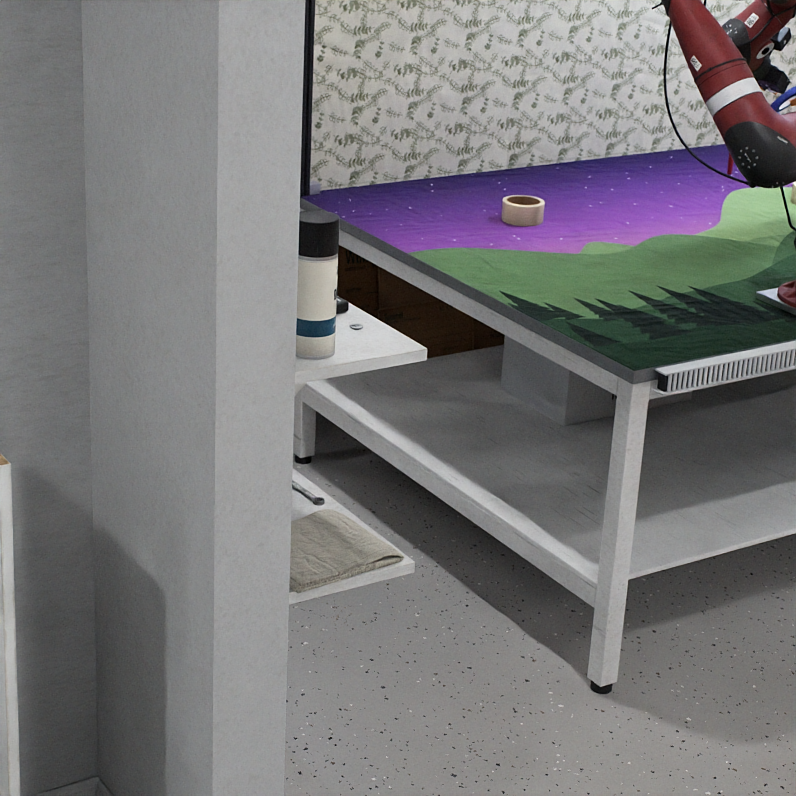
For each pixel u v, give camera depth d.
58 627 2.774
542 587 3.836
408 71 4.203
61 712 2.836
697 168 4.576
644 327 3.369
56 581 2.742
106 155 2.442
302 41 2.149
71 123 2.483
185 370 2.334
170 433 2.414
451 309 4.794
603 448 3.988
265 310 2.260
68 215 2.531
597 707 3.385
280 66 2.145
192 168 2.209
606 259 3.775
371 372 4.367
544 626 3.673
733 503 3.744
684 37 3.349
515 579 3.865
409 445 3.950
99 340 2.584
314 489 2.850
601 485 3.797
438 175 4.361
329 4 4.020
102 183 2.472
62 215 2.525
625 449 3.220
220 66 2.100
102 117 2.431
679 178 4.467
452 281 3.612
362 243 3.925
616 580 3.332
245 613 2.420
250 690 2.474
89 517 2.733
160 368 2.405
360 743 3.228
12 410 2.593
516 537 3.584
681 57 4.658
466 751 3.220
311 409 4.338
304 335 2.418
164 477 2.459
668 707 3.398
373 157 4.236
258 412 2.311
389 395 4.228
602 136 4.606
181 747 2.577
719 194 4.337
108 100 2.403
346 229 3.957
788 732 3.335
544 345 3.386
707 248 3.891
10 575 2.238
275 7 2.112
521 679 3.468
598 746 3.257
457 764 3.179
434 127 4.303
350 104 4.147
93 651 2.828
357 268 4.628
